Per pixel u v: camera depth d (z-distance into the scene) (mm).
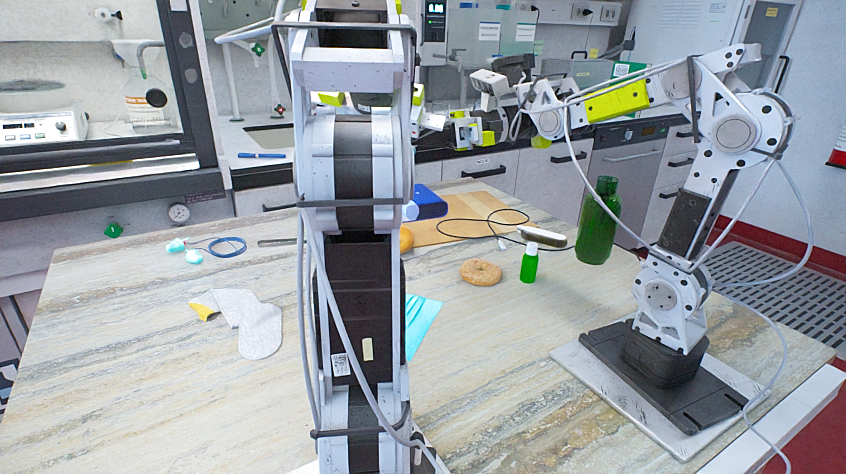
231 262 951
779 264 2685
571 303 847
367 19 401
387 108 307
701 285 582
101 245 1003
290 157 1312
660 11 2595
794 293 2385
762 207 2904
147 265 929
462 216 1207
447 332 756
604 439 568
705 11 2394
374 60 249
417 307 814
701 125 506
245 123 1718
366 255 333
